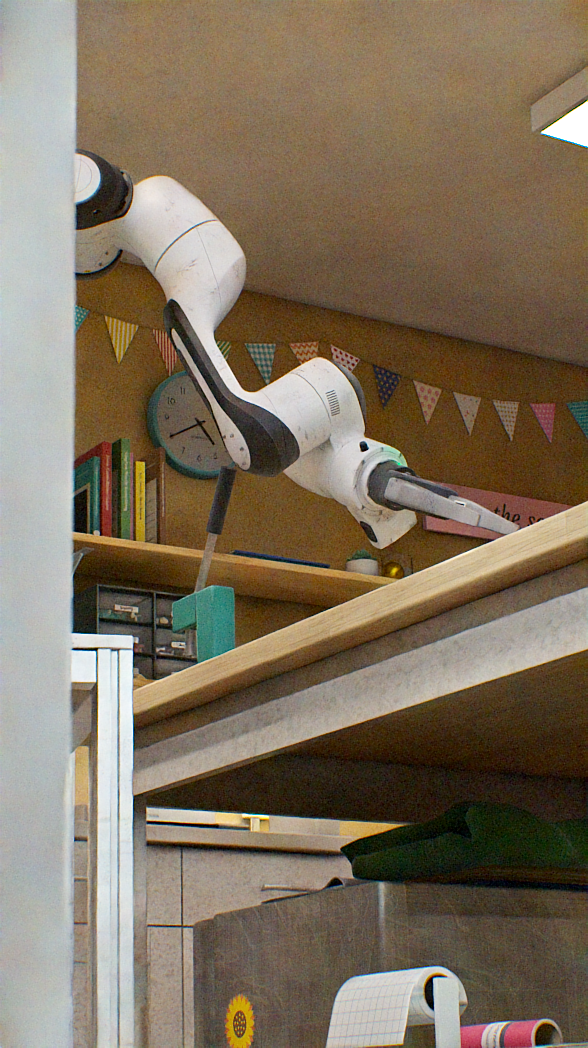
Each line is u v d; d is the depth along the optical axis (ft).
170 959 12.419
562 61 13.244
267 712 7.737
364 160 14.541
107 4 12.418
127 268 16.145
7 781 1.442
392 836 8.612
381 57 13.130
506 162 14.632
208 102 13.649
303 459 7.901
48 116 1.623
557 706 8.452
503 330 17.780
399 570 15.891
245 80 13.373
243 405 7.607
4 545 1.493
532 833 8.252
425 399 17.493
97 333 15.814
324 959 7.856
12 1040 1.391
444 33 12.860
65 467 1.541
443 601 6.663
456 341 17.897
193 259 7.852
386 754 9.467
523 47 13.056
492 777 10.016
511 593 6.488
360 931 7.665
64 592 1.510
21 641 1.479
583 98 13.311
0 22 1.623
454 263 16.348
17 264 1.568
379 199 15.167
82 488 14.845
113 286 16.021
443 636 6.785
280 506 16.330
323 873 13.206
